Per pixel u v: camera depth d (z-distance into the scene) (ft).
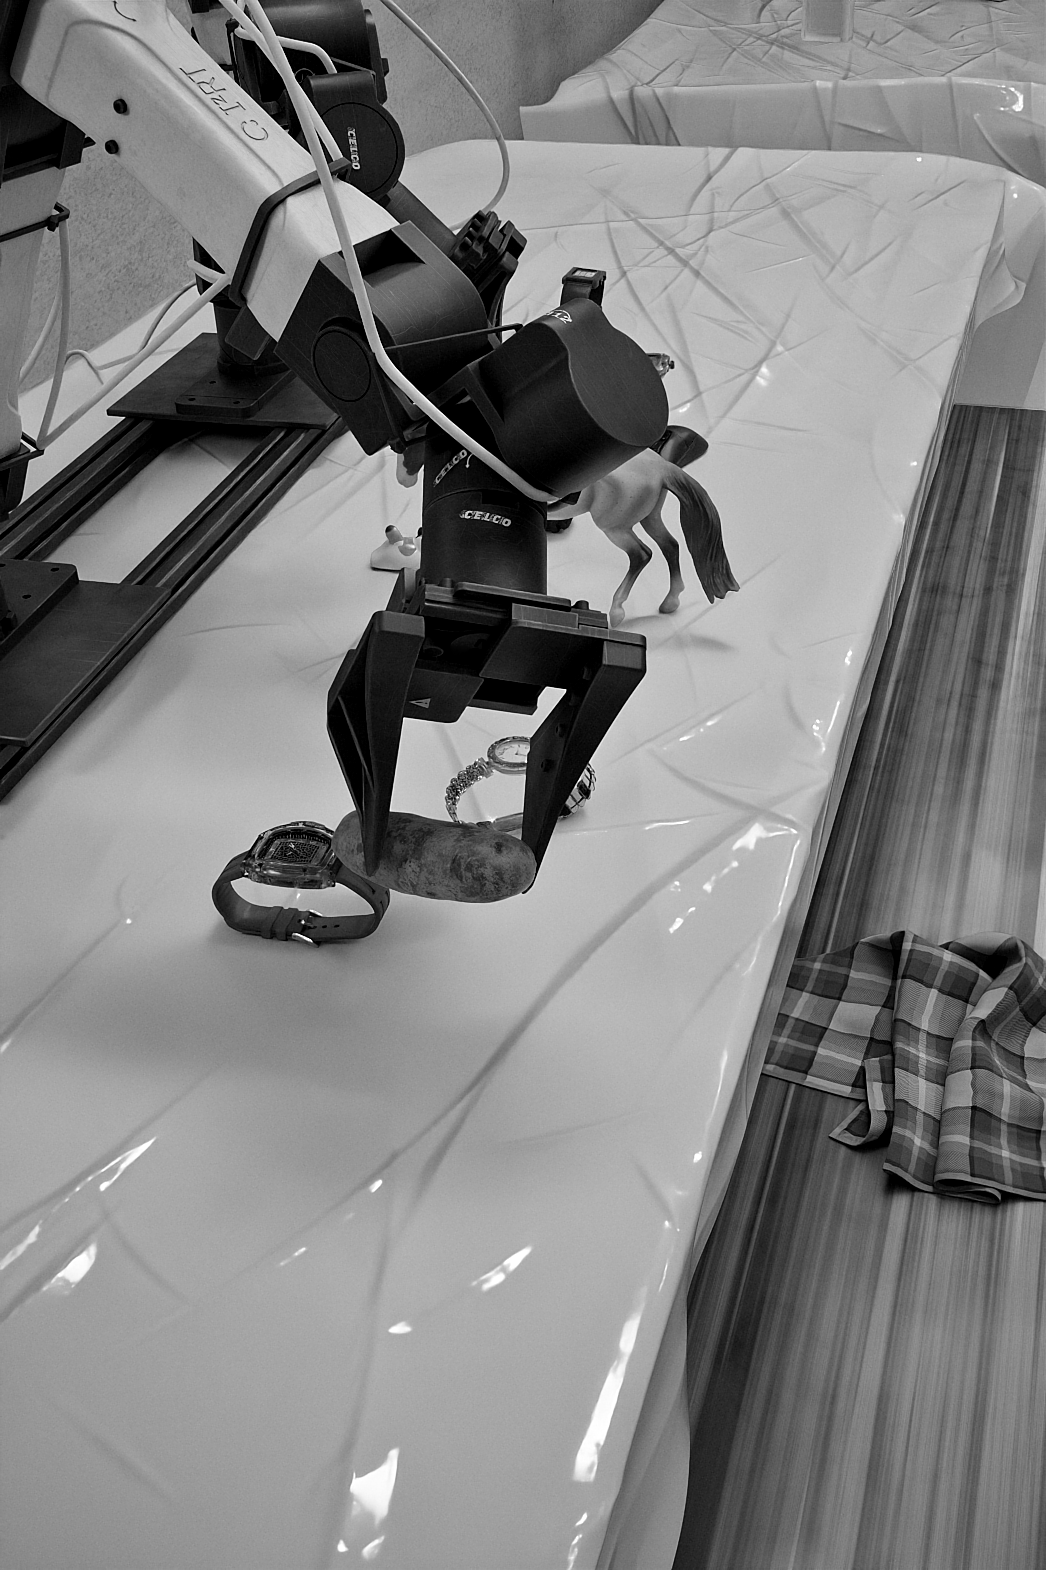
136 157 2.573
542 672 2.454
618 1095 2.559
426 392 2.547
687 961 2.794
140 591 3.781
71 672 3.488
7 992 2.844
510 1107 2.571
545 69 12.780
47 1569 1.977
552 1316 2.236
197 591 4.048
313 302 2.477
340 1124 2.557
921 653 5.666
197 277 4.709
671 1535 2.423
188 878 3.092
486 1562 1.959
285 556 4.187
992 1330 3.404
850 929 4.476
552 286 5.868
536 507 2.528
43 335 3.346
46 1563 1.983
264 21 2.299
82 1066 2.687
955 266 5.745
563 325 2.345
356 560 4.152
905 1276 3.525
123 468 4.570
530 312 5.644
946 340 5.123
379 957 2.881
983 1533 3.043
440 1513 2.013
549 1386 2.147
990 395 7.484
